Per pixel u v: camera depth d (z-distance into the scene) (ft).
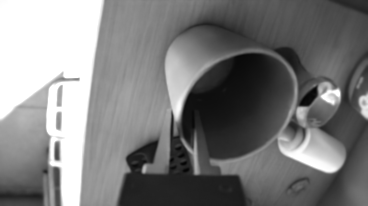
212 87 1.141
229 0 1.004
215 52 0.760
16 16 3.315
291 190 1.698
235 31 1.074
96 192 1.282
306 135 1.287
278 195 1.702
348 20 1.194
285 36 1.146
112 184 1.284
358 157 1.683
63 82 1.344
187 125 0.937
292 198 1.770
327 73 1.315
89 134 1.120
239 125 1.022
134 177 0.555
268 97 0.985
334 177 1.806
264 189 1.625
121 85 1.056
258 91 1.023
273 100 0.967
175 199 0.507
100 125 1.114
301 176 1.674
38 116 4.093
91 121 1.094
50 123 1.430
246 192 1.589
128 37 0.973
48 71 3.810
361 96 1.294
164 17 0.973
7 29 3.355
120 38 0.966
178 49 0.928
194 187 0.536
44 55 3.683
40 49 3.626
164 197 0.511
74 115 1.604
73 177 1.552
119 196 0.509
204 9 0.997
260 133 0.975
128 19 0.941
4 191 4.572
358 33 1.248
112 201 1.338
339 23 1.188
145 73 1.059
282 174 1.603
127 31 0.961
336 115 1.489
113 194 1.317
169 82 0.916
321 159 1.359
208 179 0.557
